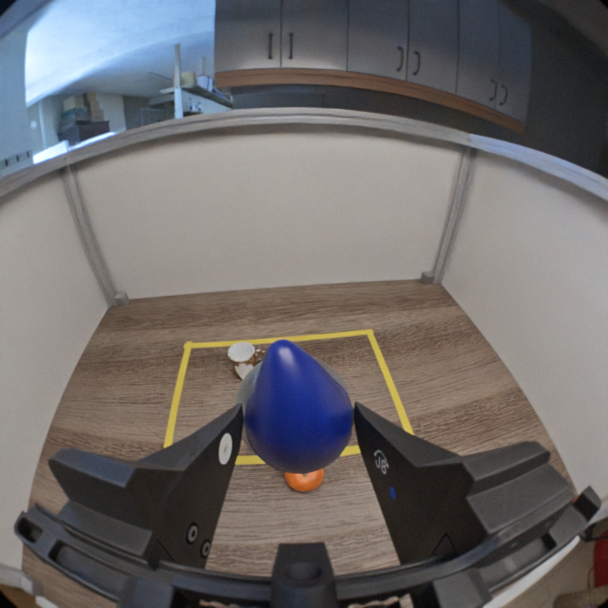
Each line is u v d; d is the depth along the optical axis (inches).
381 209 29.95
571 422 13.98
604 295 11.63
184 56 107.42
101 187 22.39
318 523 13.53
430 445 2.79
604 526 15.73
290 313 30.78
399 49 32.93
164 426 18.61
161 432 18.12
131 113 185.80
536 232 18.49
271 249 31.46
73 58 50.73
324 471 16.66
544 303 18.45
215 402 21.03
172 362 24.21
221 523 13.06
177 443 2.84
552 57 33.72
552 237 16.64
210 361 24.66
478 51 31.12
